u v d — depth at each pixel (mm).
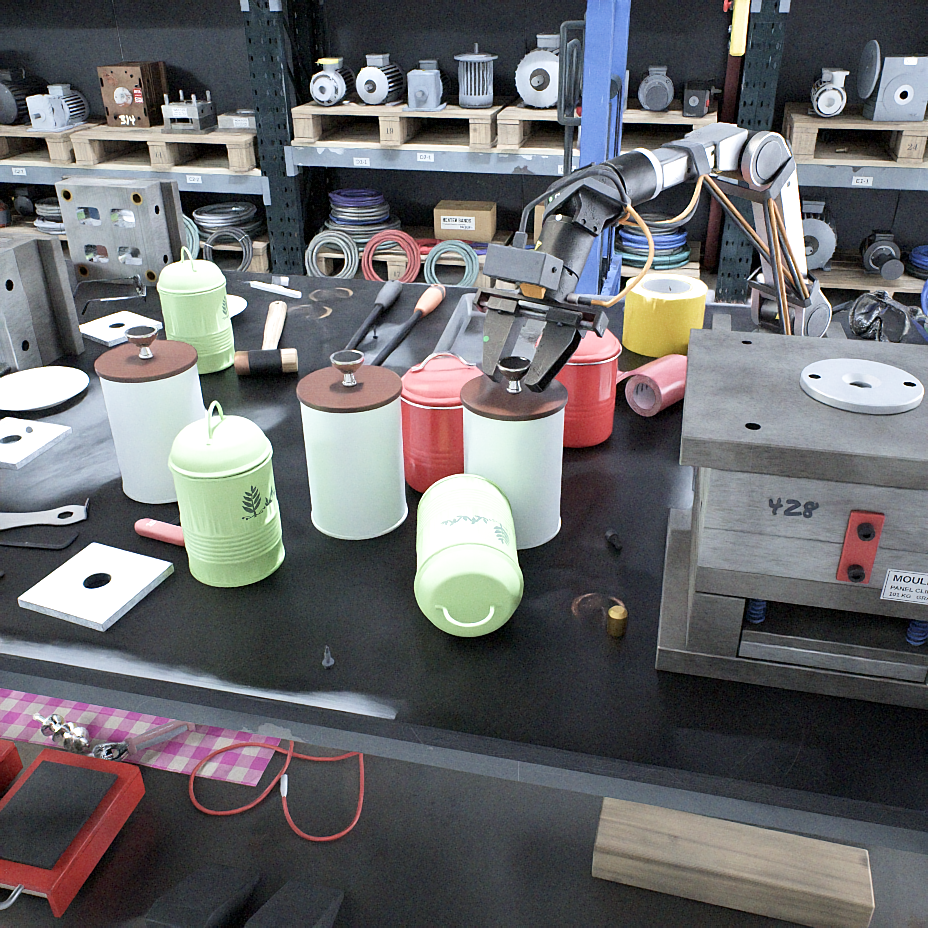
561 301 970
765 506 742
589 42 2788
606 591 953
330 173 5054
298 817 1533
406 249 4516
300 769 1623
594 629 900
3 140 4878
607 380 1183
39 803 1460
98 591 945
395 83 4395
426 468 1095
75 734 1648
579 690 826
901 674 790
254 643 887
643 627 902
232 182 4615
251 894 1409
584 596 946
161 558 1013
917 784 730
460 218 4761
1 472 1185
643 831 1413
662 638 846
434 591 842
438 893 1407
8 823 1427
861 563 739
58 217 5003
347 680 840
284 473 1175
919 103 3822
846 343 896
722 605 797
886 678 797
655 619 912
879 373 811
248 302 1751
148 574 970
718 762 751
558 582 967
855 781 733
